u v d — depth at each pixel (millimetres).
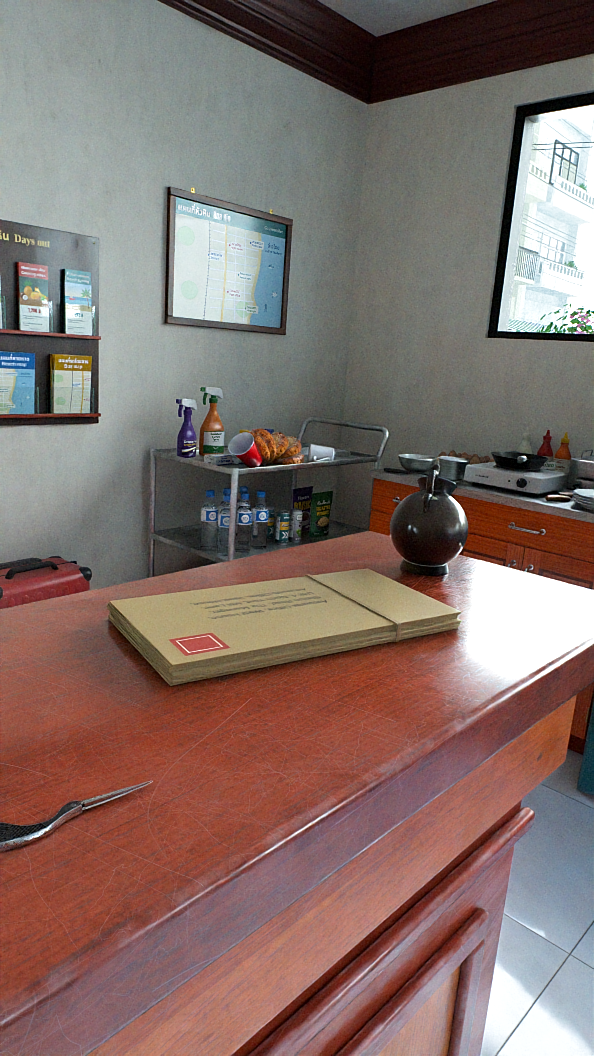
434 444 3286
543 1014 1452
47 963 214
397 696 400
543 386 2900
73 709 362
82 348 2497
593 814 2125
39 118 2241
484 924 631
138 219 2565
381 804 329
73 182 2363
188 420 2713
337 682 412
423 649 469
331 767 326
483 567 671
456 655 463
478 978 650
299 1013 443
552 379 2871
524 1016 1445
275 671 421
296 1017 440
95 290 2487
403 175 3217
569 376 2822
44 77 2226
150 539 2828
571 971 1561
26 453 2443
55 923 229
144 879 250
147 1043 305
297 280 3203
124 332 2620
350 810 310
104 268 2509
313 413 3469
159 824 279
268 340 3151
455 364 3160
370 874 419
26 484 2467
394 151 3233
